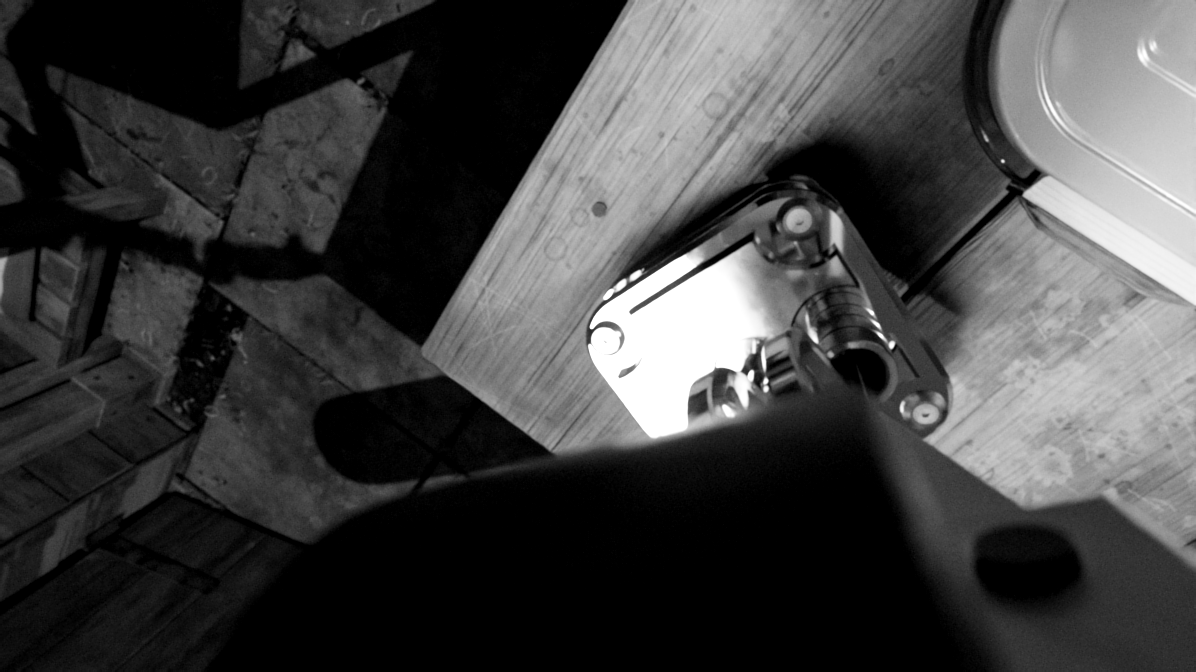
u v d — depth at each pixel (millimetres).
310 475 1482
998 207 219
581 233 255
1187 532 237
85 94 1243
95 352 1421
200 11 1111
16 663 1171
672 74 224
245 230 1266
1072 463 238
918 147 212
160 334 1437
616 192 245
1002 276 220
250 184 1221
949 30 198
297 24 1073
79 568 1366
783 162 225
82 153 1300
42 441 1242
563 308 270
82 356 1396
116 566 1391
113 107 1236
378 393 1332
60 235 1114
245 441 1498
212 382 1445
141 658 1232
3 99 1302
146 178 1281
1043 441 238
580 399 285
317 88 1108
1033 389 232
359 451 1410
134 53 1178
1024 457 242
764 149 225
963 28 197
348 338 1298
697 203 238
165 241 1330
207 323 1394
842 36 206
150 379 1431
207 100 1174
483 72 1021
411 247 1178
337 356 1324
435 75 1043
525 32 980
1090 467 237
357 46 1060
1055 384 229
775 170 227
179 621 1315
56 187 1354
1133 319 215
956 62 200
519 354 285
